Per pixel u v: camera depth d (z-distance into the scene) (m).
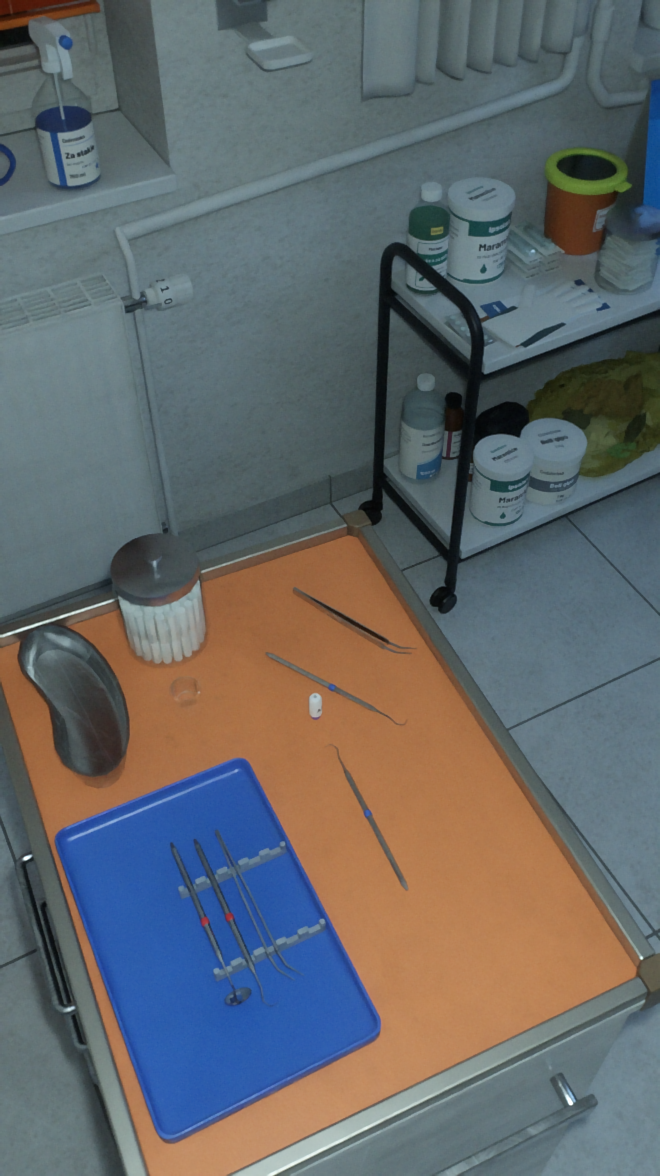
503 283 1.950
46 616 1.127
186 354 1.998
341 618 1.135
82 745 1.037
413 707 1.068
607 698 2.095
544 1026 0.845
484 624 2.221
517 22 1.675
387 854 0.956
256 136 1.768
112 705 1.068
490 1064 0.826
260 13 1.628
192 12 1.585
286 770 1.020
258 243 1.909
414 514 2.237
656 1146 1.564
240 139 1.758
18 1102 1.606
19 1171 1.544
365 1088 0.830
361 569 1.192
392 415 2.376
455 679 1.076
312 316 2.079
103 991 0.880
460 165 2.005
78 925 0.918
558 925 0.917
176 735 1.047
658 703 2.087
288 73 1.720
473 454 2.111
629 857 1.870
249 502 2.346
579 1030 0.854
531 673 2.136
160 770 1.020
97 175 1.681
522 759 1.009
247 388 2.124
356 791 0.998
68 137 1.609
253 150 1.782
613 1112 1.595
